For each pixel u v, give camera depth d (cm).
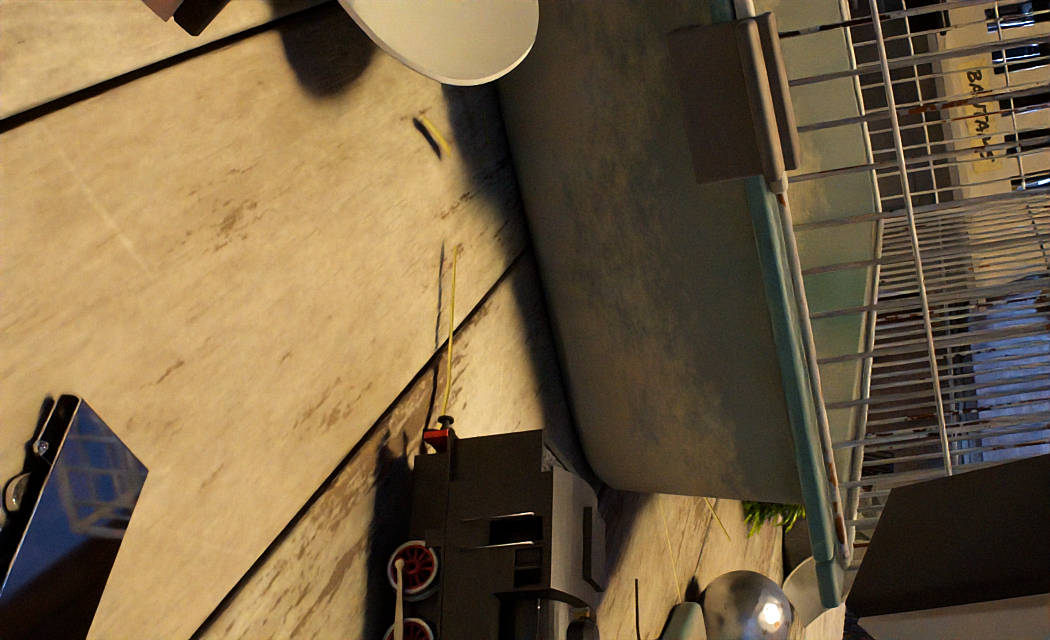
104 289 23.7
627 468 48.1
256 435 28.0
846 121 40.8
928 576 9.4
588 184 45.0
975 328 306.8
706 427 46.1
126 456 22.5
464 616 30.6
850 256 77.5
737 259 43.8
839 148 86.6
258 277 29.0
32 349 21.6
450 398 38.3
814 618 85.8
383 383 34.2
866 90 102.5
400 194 37.0
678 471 47.4
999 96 39.4
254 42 30.3
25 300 21.6
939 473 43.2
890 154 104.1
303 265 31.1
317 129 32.7
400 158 37.3
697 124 40.5
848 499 50.4
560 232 45.9
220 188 28.0
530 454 32.2
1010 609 8.8
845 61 85.1
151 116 25.9
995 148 39.9
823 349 62.9
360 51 35.7
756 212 41.4
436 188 39.5
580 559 31.3
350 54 35.1
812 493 43.5
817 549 44.0
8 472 20.6
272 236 29.9
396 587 32.0
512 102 45.1
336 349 32.1
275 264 29.8
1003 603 8.9
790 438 45.0
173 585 24.4
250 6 30.3
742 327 44.5
